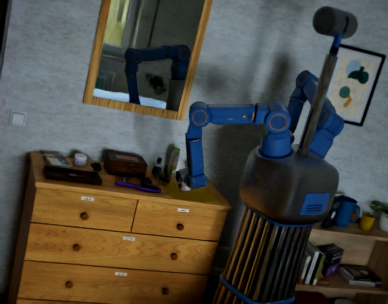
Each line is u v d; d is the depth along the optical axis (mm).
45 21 3002
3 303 3473
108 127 3294
